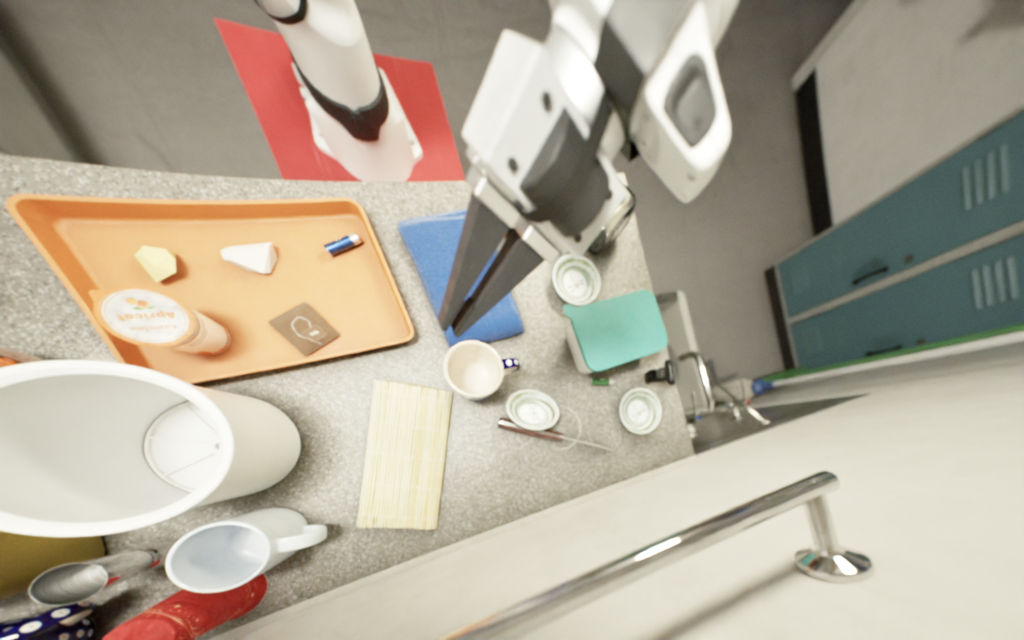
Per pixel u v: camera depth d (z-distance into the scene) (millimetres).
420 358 549
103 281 448
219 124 1209
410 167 715
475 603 359
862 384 1141
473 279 244
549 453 615
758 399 1578
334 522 513
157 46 1179
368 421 526
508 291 262
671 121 178
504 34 193
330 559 512
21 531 324
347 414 518
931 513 300
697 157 183
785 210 1965
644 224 1691
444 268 540
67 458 381
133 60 1164
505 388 590
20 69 1099
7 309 432
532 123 181
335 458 513
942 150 1549
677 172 208
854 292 1534
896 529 288
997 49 1412
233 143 1217
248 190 489
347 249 518
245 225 485
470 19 1447
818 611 221
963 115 1491
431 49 1401
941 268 1292
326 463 510
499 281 253
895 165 1674
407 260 544
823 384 1449
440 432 548
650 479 663
